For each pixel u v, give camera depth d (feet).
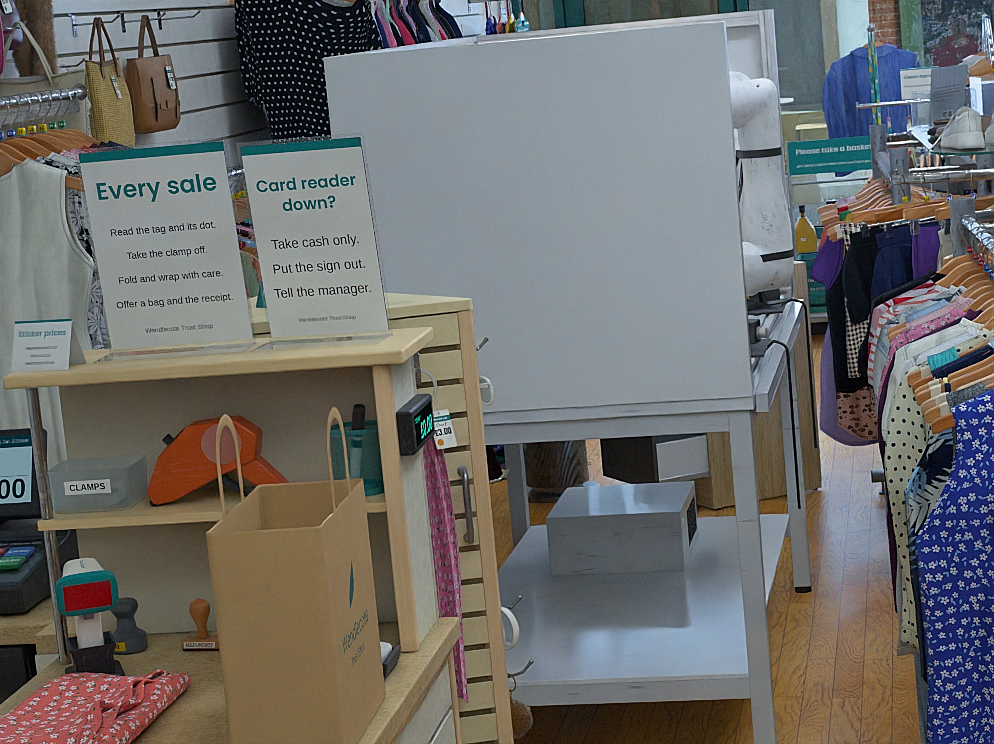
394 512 10.724
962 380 12.794
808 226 39.466
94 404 11.459
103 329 15.213
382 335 11.069
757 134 18.556
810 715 18.985
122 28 20.508
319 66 23.114
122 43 20.506
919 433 13.751
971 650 12.297
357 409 10.834
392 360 10.549
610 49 16.998
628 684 17.850
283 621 9.196
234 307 11.120
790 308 21.783
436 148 17.358
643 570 21.059
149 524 10.965
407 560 10.755
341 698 9.285
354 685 9.540
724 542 21.898
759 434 26.923
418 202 17.453
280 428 11.320
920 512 13.373
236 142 23.794
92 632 10.774
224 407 11.349
